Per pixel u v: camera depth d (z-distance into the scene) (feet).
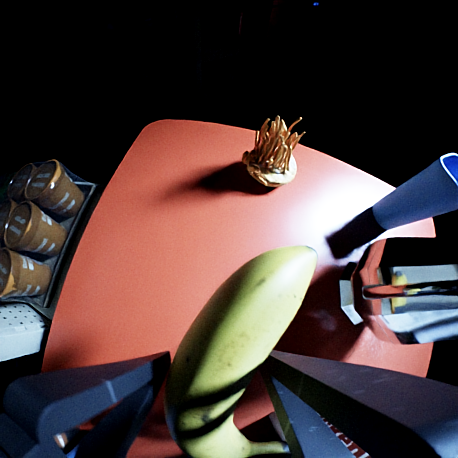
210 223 0.616
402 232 0.369
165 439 0.496
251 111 3.831
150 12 1.219
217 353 0.171
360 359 0.365
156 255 0.642
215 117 3.489
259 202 0.584
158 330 0.591
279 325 0.165
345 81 2.474
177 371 0.205
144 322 0.608
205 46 1.575
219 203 0.621
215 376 0.170
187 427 0.184
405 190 0.255
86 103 4.506
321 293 0.467
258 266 0.191
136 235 0.677
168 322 0.588
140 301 0.625
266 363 0.193
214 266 0.586
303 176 0.550
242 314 0.169
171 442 0.488
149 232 0.666
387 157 2.382
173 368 0.220
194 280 0.594
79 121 4.374
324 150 3.045
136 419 0.167
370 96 2.330
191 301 0.583
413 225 0.348
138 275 0.645
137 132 4.564
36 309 1.124
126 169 0.762
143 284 0.634
